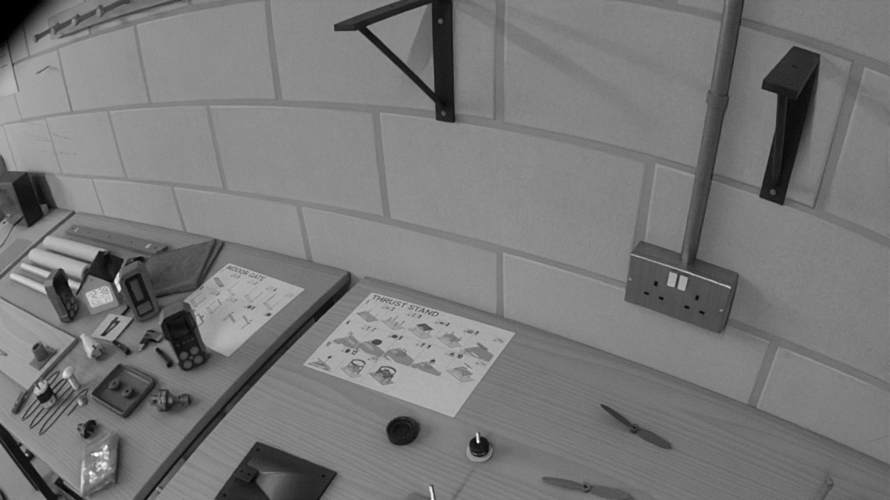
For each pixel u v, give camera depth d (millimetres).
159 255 1233
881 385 888
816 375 932
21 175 1280
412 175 956
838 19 524
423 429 971
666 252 874
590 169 831
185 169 1136
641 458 960
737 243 826
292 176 1050
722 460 967
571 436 977
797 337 897
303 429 962
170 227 1320
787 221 766
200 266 1197
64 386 1006
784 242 791
